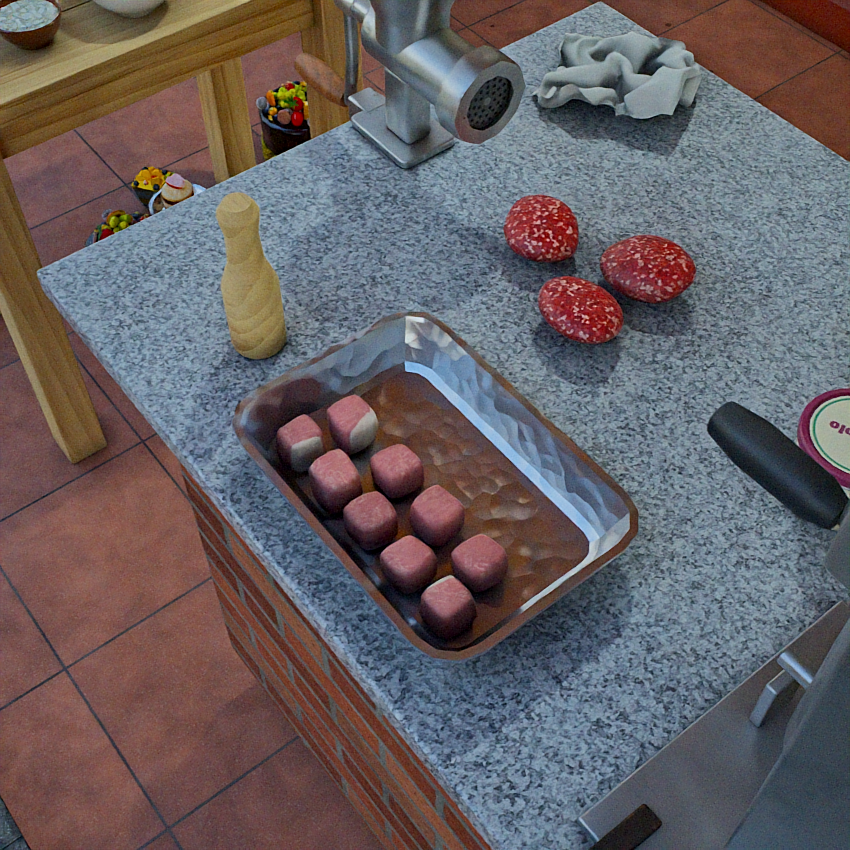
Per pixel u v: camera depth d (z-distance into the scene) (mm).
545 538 927
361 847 1669
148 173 2458
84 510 2025
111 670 1839
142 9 1583
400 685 851
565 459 932
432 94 1086
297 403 987
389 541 919
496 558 875
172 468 2079
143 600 1916
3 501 2037
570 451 926
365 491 955
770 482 610
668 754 808
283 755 1753
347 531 918
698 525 935
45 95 1532
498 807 796
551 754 819
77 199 2518
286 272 1112
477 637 874
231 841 1675
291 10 1771
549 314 1032
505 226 1109
